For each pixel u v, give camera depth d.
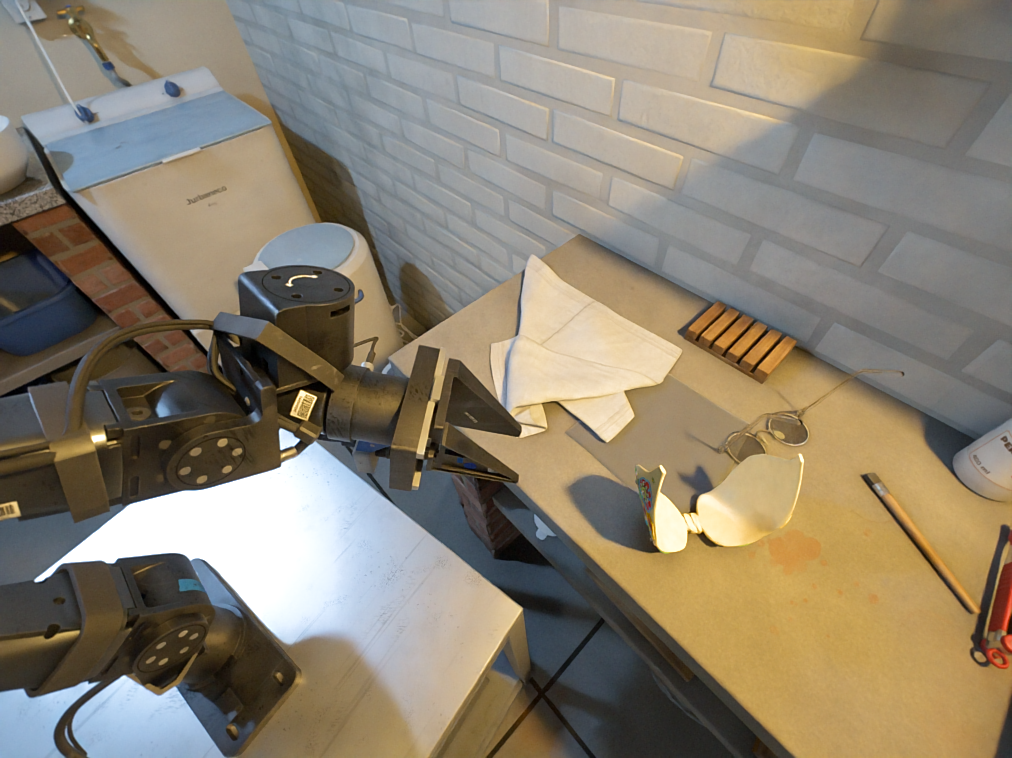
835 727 0.382
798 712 0.390
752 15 0.474
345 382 0.324
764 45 0.480
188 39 1.510
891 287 0.521
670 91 0.583
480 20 0.748
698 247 0.684
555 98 0.725
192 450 0.254
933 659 0.409
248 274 0.283
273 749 0.378
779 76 0.485
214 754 0.378
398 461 0.313
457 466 0.369
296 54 1.344
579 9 0.612
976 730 0.376
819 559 0.468
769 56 0.482
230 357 0.289
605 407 0.595
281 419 0.316
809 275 0.583
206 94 1.454
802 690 0.400
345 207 1.805
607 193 0.757
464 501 1.136
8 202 1.057
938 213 0.452
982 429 0.534
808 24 0.445
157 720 0.395
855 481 0.520
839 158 0.487
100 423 0.228
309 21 1.178
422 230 1.389
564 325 0.701
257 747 0.379
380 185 1.430
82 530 1.423
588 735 1.036
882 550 0.470
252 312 0.281
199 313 1.441
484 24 0.747
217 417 0.264
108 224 1.169
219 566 0.477
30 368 1.314
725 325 0.656
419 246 1.476
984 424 0.529
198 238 1.317
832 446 0.550
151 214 1.207
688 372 0.635
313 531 0.496
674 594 0.455
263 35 1.448
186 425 0.253
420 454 0.302
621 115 0.653
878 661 0.410
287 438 0.576
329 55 1.201
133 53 1.440
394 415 0.326
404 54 0.956
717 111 0.553
